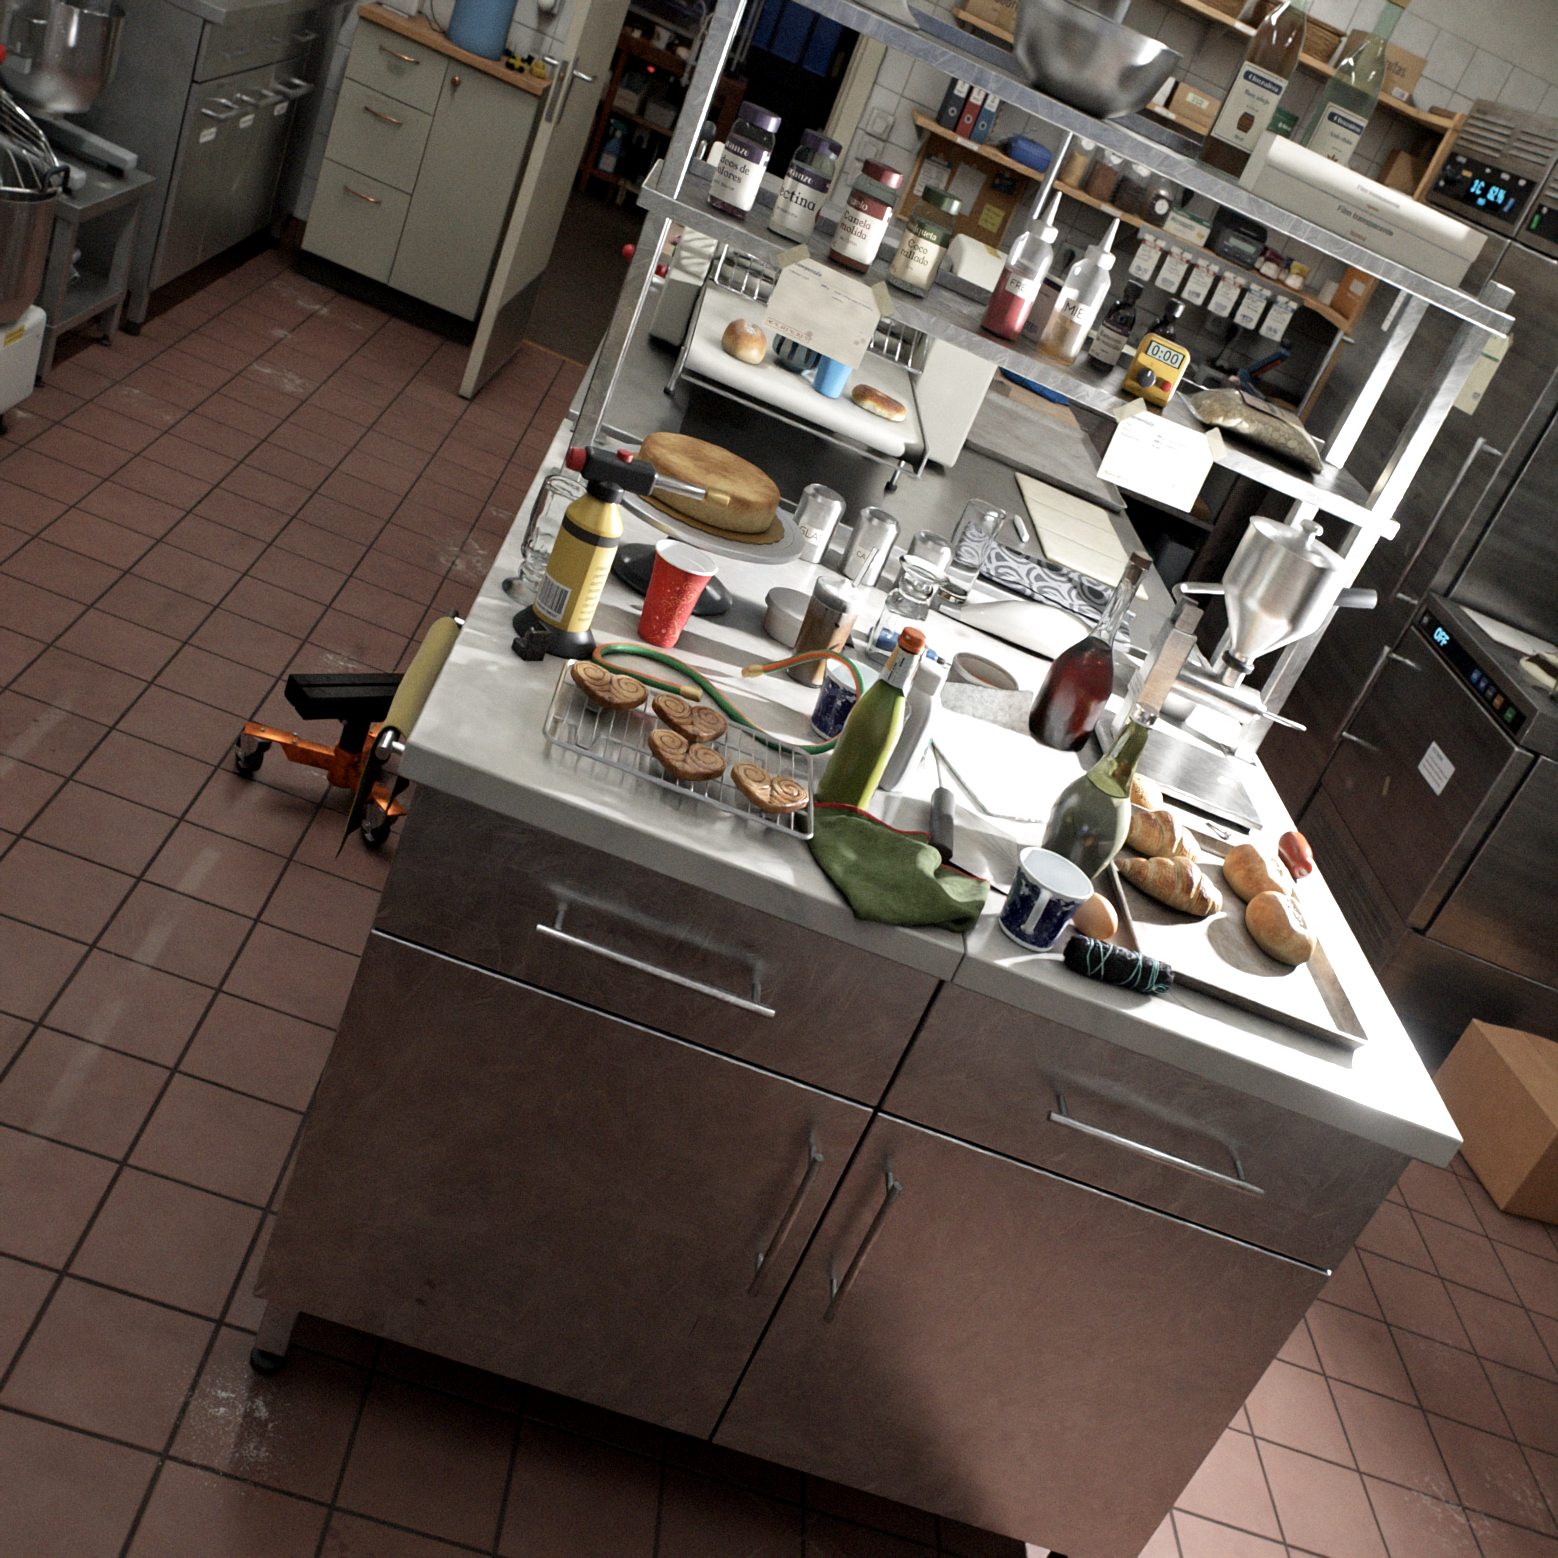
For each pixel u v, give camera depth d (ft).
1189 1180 6.023
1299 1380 9.347
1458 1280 10.924
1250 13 18.538
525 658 6.007
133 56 14.347
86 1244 6.832
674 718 5.828
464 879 5.517
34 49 12.781
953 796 6.367
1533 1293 11.174
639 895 5.536
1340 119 7.541
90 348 14.746
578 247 26.068
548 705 5.796
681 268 10.344
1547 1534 9.098
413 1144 5.990
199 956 8.593
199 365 15.459
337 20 18.332
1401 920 13.016
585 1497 6.784
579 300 23.287
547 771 5.401
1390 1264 10.753
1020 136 18.594
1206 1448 6.594
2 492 11.886
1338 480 8.142
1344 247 7.259
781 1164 6.011
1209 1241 6.143
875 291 7.354
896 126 19.082
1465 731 12.973
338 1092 5.894
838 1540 7.119
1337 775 14.732
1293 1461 8.746
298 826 9.918
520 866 5.493
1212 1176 5.834
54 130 13.932
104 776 9.555
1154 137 7.911
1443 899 12.833
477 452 16.513
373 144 18.213
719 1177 6.039
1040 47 7.119
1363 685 14.414
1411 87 18.115
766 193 8.038
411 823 5.429
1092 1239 6.145
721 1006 5.721
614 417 8.932
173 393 14.653
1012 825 6.544
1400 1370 9.818
